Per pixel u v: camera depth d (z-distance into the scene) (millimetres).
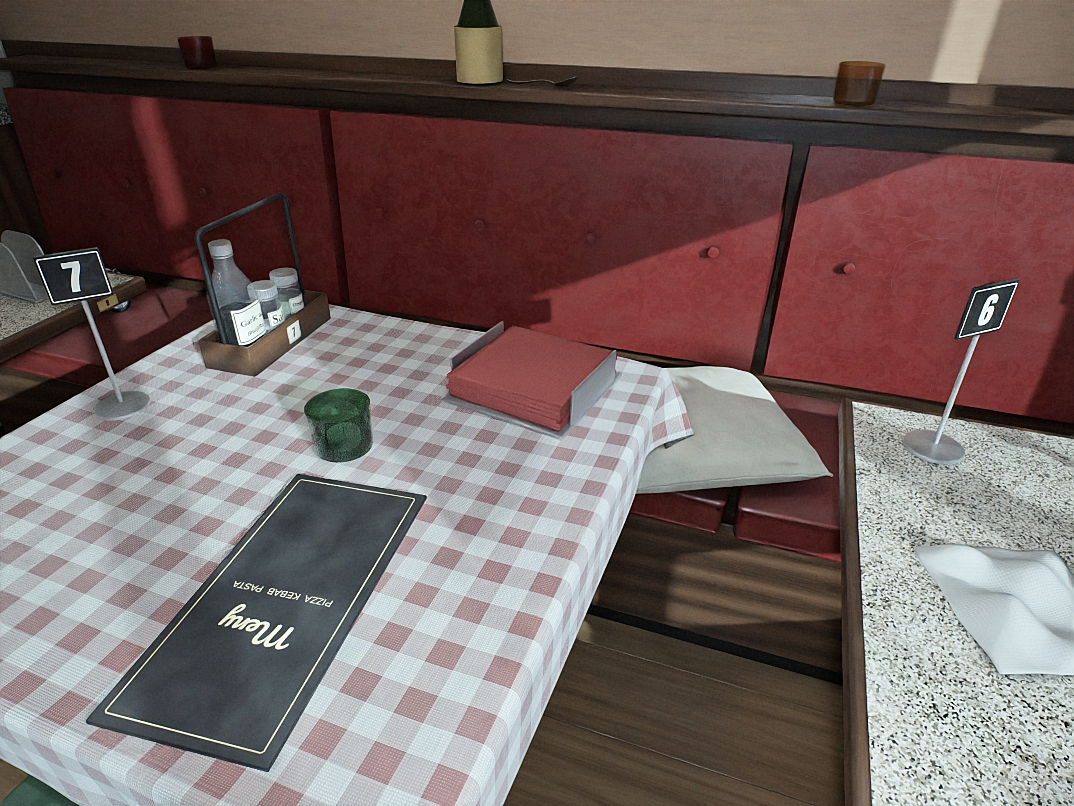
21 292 1191
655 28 1313
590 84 1373
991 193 1144
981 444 834
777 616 1309
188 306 1846
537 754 1275
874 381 1347
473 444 832
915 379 1318
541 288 1495
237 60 1624
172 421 874
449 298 1590
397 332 1084
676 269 1378
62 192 1854
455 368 909
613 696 1376
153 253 1842
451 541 692
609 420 873
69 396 1745
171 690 545
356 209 1565
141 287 1280
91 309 1191
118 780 497
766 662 1434
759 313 1356
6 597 631
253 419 877
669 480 1139
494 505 738
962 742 515
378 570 653
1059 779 492
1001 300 730
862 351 1327
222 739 511
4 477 778
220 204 1689
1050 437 846
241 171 1627
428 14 1444
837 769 1251
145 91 1670
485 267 1519
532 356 934
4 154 1890
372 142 1483
